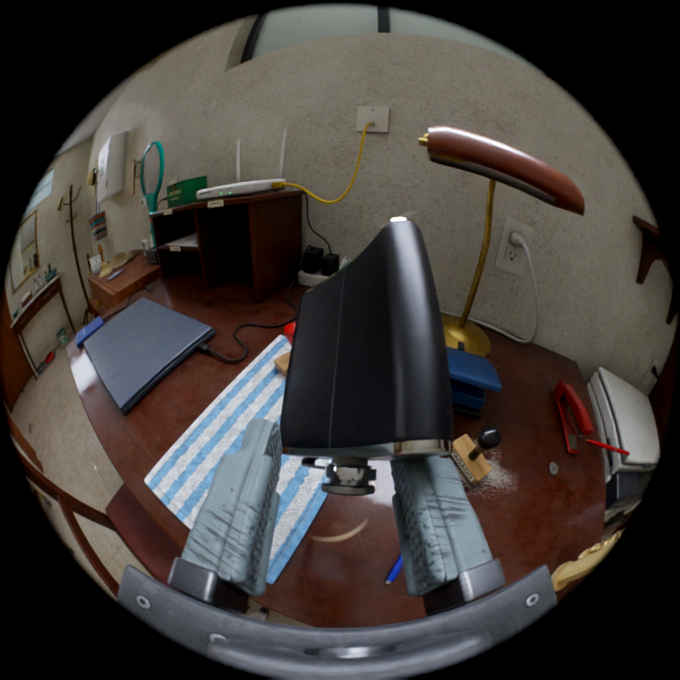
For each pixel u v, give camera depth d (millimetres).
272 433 88
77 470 573
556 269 355
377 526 190
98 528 389
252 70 293
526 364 388
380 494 219
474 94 212
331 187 485
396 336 75
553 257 346
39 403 706
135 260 788
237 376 339
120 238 1047
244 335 416
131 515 308
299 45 213
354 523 193
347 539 179
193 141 501
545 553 111
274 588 128
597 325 341
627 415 193
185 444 237
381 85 280
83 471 597
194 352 373
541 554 113
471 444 243
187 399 295
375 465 246
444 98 253
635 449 120
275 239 475
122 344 343
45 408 722
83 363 310
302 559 158
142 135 513
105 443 203
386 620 99
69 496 156
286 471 231
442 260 482
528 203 317
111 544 366
